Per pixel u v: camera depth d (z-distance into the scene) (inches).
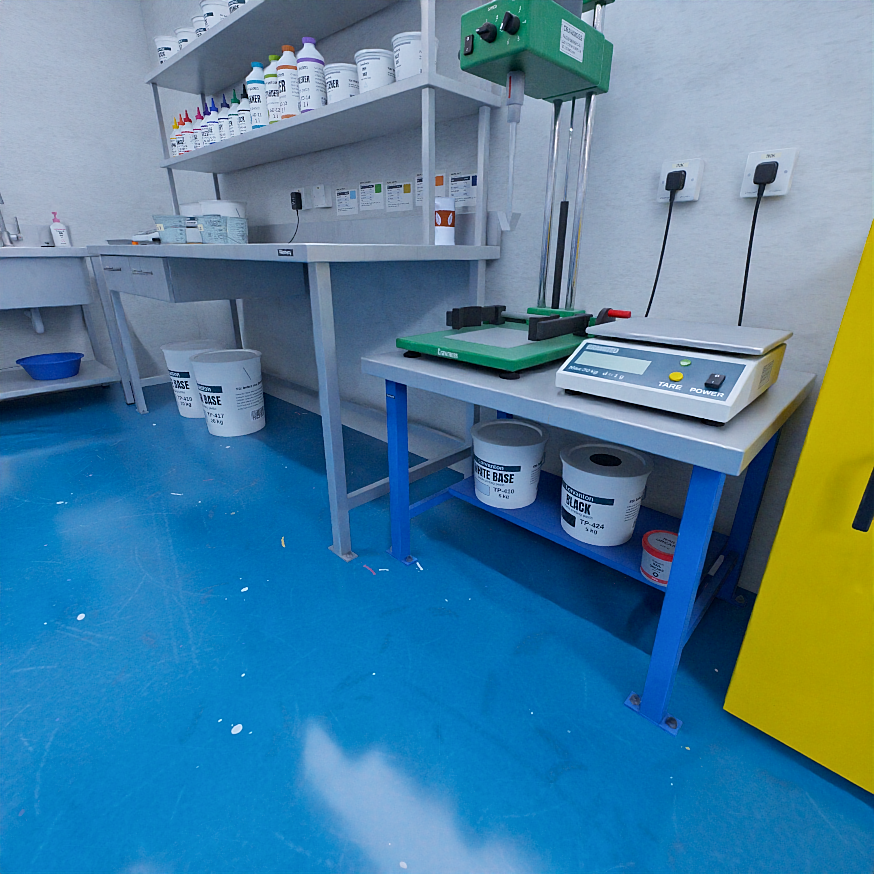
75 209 111.53
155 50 111.22
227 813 30.24
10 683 39.18
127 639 43.63
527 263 58.31
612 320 45.94
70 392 117.90
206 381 86.38
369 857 28.09
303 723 35.99
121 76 111.31
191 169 98.05
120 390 119.75
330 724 35.93
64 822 29.72
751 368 28.70
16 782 31.93
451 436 71.97
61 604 47.87
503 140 56.24
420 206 67.76
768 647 32.14
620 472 43.97
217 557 55.26
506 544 57.96
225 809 30.45
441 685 39.18
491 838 29.02
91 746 34.26
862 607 27.85
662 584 40.59
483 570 53.25
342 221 78.11
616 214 49.60
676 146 44.33
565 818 30.06
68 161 108.51
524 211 56.77
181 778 32.22
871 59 34.56
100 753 33.79
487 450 50.69
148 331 128.78
